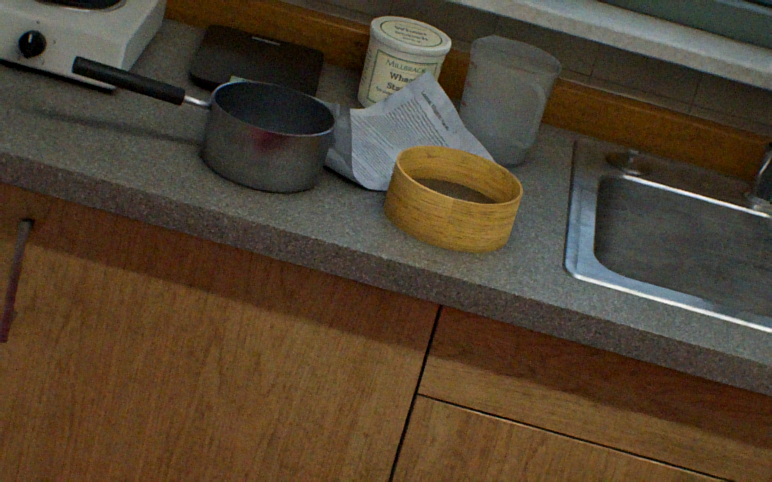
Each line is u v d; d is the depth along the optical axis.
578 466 2.486
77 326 2.487
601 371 2.429
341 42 2.867
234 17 2.870
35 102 2.506
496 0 2.760
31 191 2.419
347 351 2.458
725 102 2.873
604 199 2.771
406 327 2.435
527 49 2.875
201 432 2.529
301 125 2.544
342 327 2.445
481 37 2.876
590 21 2.758
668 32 2.796
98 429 2.544
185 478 2.559
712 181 2.834
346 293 2.426
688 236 2.792
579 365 2.429
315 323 2.447
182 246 2.426
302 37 2.870
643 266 2.813
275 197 2.431
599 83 2.883
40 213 2.430
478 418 2.475
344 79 2.841
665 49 2.760
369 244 2.378
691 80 2.866
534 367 2.437
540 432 2.473
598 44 2.860
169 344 2.483
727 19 2.831
